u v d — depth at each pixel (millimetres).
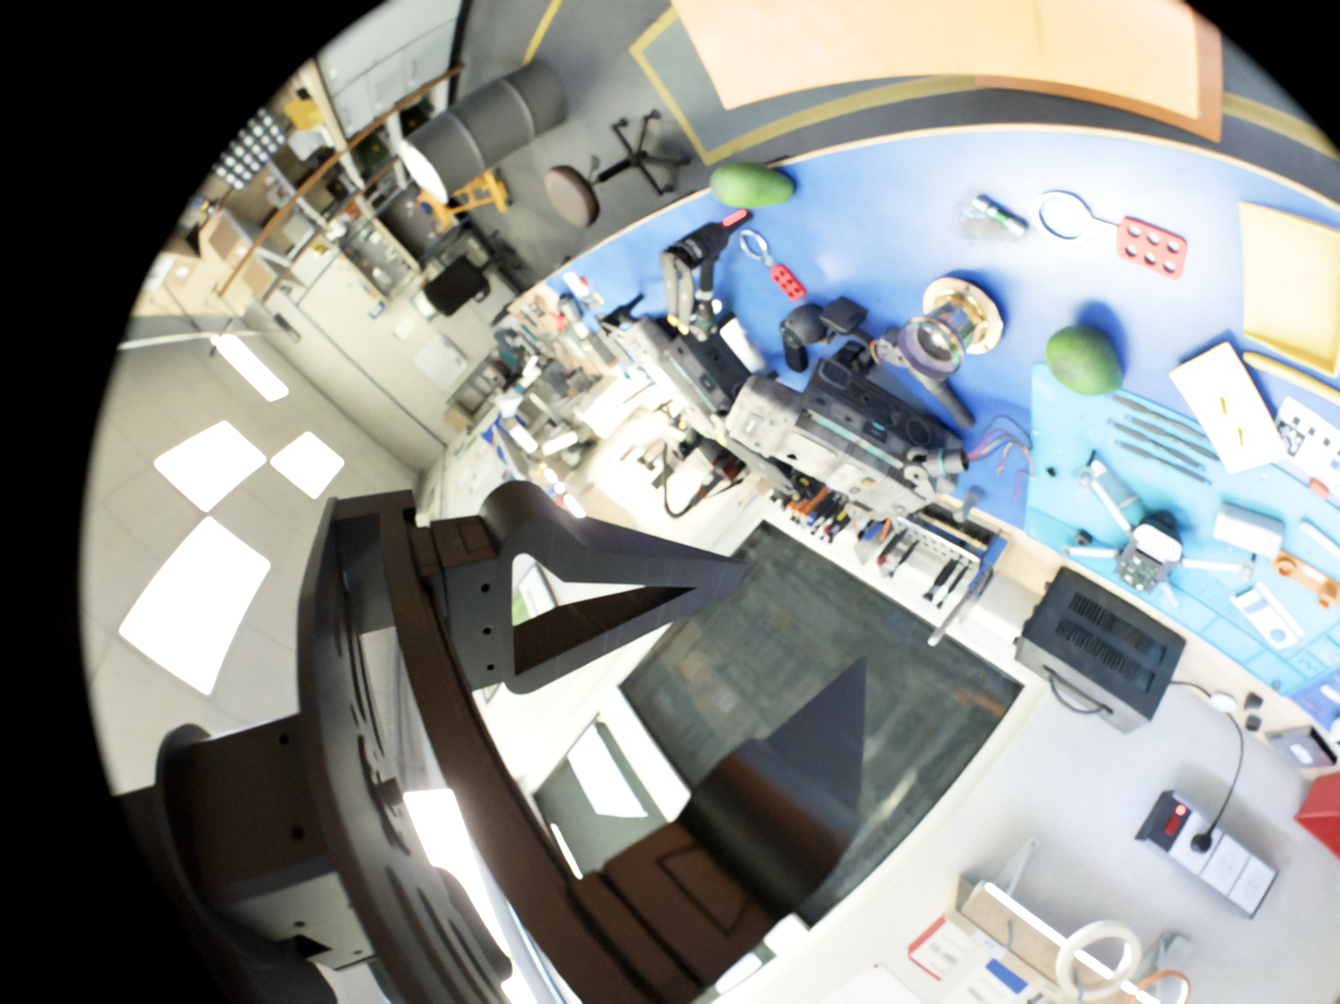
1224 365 181
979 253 305
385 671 1744
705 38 164
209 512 785
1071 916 459
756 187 338
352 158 867
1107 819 517
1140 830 467
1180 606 436
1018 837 577
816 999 546
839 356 530
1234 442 216
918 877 614
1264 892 246
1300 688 274
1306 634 237
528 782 1184
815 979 571
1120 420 334
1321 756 243
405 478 3970
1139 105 221
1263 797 357
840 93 612
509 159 1538
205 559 693
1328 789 221
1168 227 146
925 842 702
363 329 2921
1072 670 544
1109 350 256
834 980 558
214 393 907
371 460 3338
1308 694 261
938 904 574
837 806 51
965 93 455
